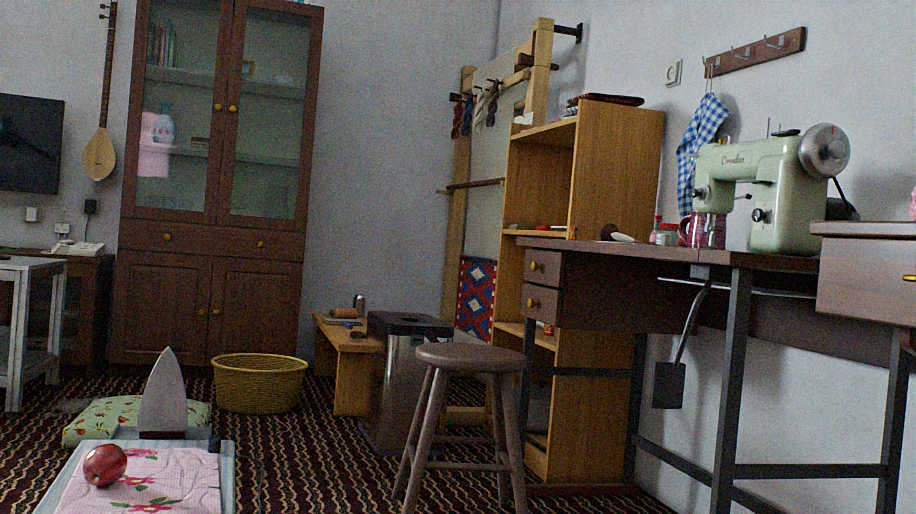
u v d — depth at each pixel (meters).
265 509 1.941
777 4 1.950
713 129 2.075
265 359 3.181
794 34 1.859
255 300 3.448
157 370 1.749
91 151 3.465
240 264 3.421
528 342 2.199
